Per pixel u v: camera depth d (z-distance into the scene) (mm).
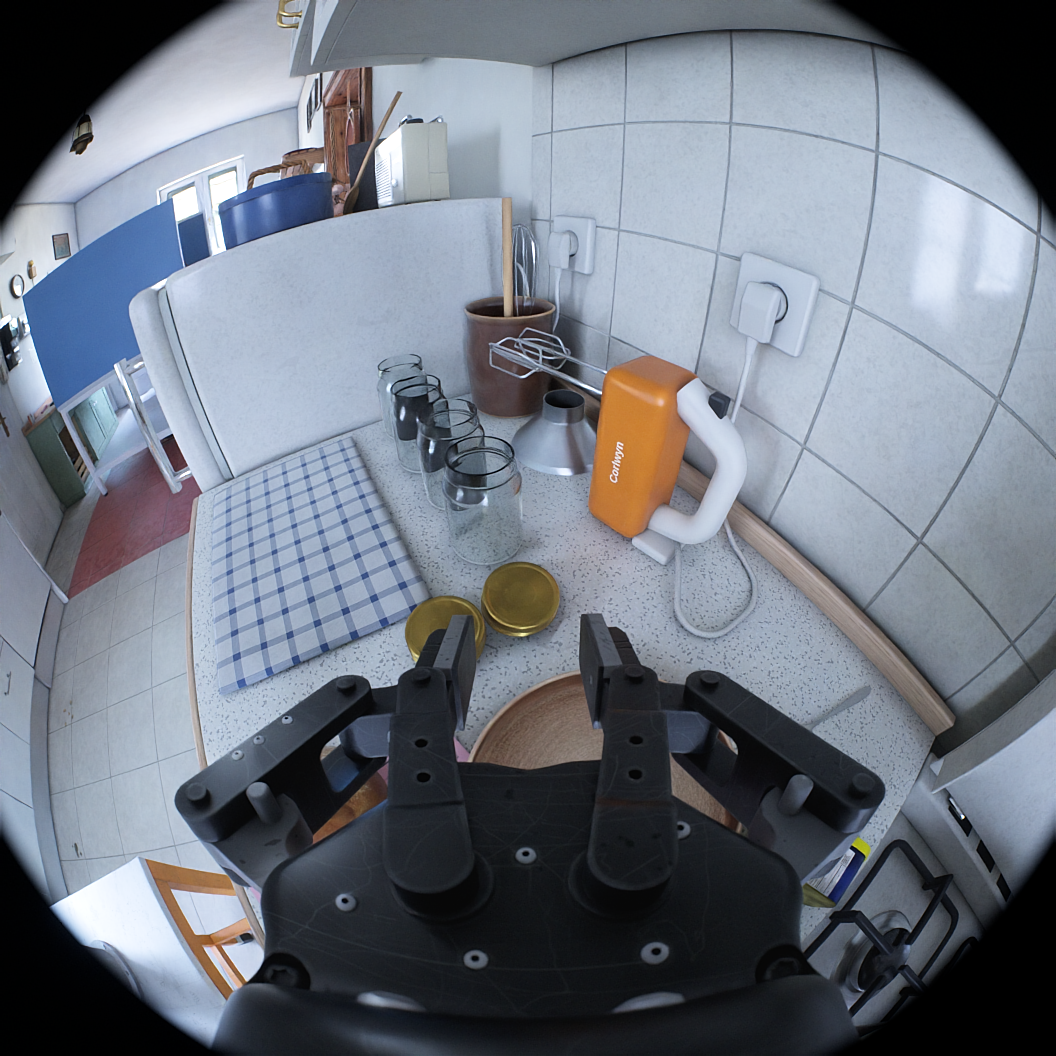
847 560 333
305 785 67
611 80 271
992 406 151
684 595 379
